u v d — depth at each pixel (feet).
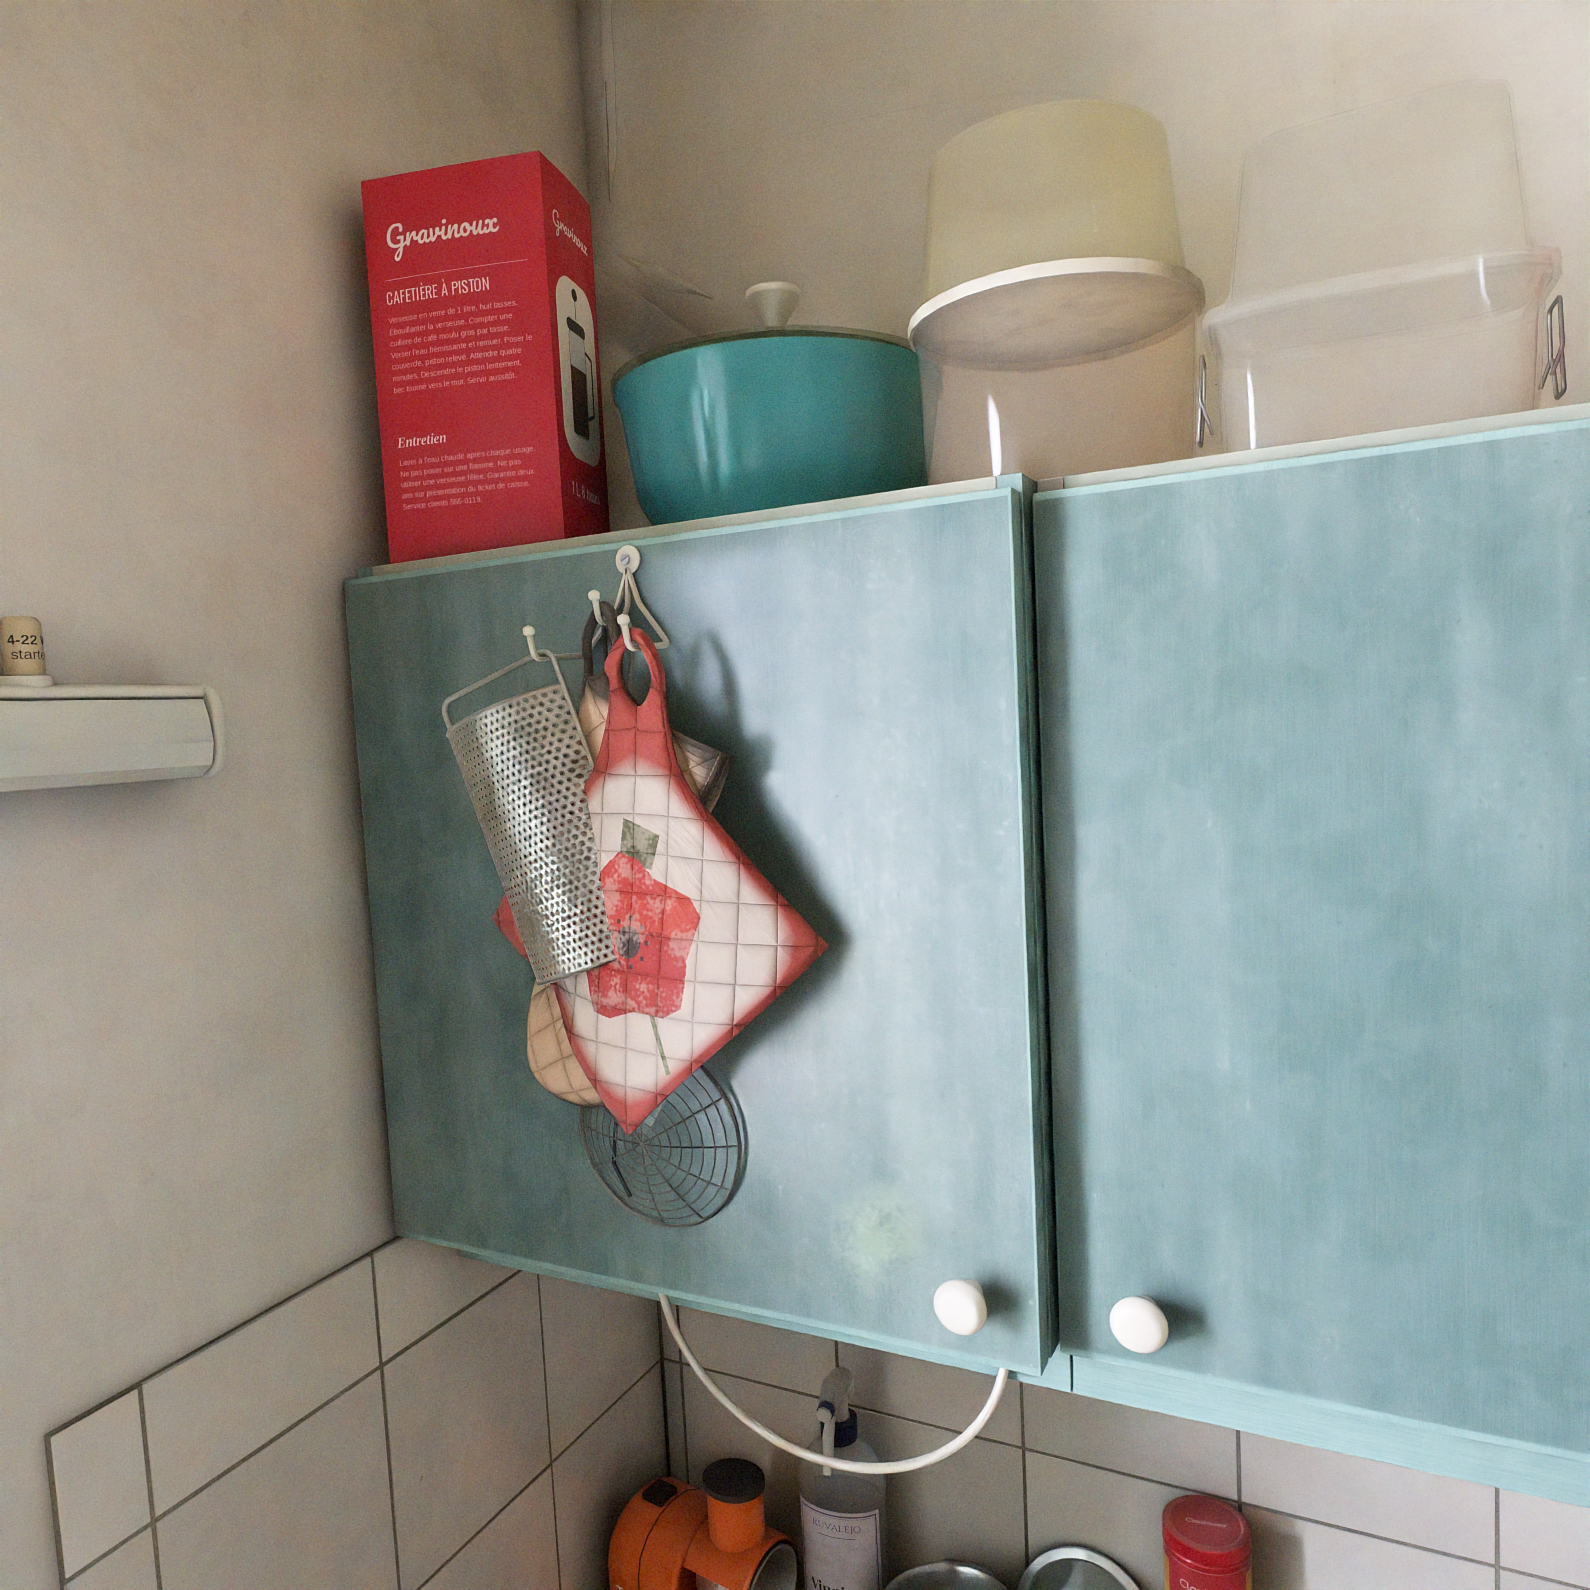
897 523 2.272
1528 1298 1.987
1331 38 2.931
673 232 3.843
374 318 2.963
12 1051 2.268
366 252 2.952
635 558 2.543
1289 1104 2.134
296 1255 2.863
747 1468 3.753
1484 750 1.940
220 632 2.688
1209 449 3.153
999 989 2.267
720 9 3.689
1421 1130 2.038
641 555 2.550
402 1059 3.036
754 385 2.718
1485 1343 2.024
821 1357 3.964
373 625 2.936
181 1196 2.587
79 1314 2.381
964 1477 3.759
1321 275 2.991
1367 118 2.912
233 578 2.720
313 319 2.934
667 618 2.534
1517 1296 1.994
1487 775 1.941
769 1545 3.669
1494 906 1.955
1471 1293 2.026
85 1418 2.366
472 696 2.809
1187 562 2.126
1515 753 1.920
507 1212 2.917
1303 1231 2.144
